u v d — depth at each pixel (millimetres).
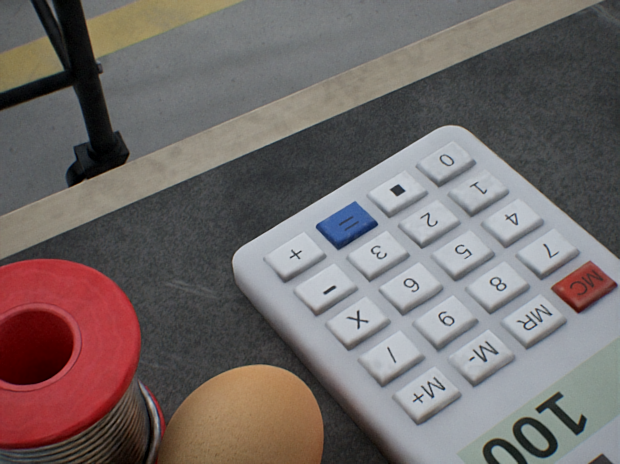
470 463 375
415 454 378
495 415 385
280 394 366
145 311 432
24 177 1645
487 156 451
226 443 352
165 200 460
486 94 486
